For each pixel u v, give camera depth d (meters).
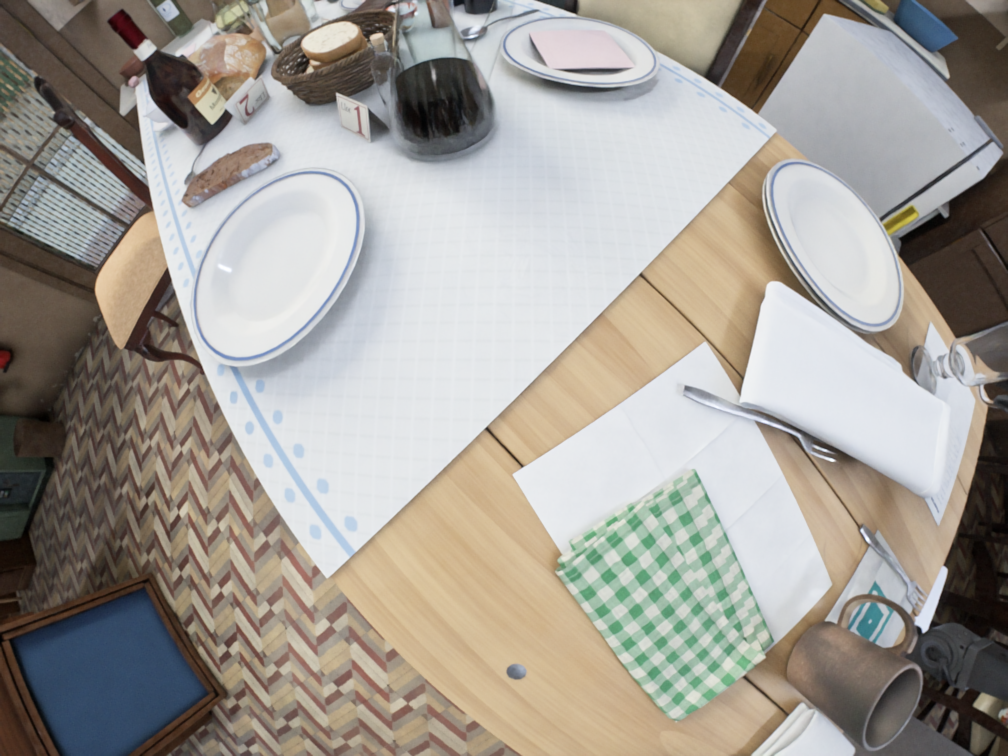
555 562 0.226
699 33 0.309
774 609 0.205
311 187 0.286
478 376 0.257
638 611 0.206
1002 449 0.804
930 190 0.303
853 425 0.186
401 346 0.264
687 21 0.306
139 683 0.526
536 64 0.323
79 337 1.078
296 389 0.259
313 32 0.306
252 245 0.290
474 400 0.253
